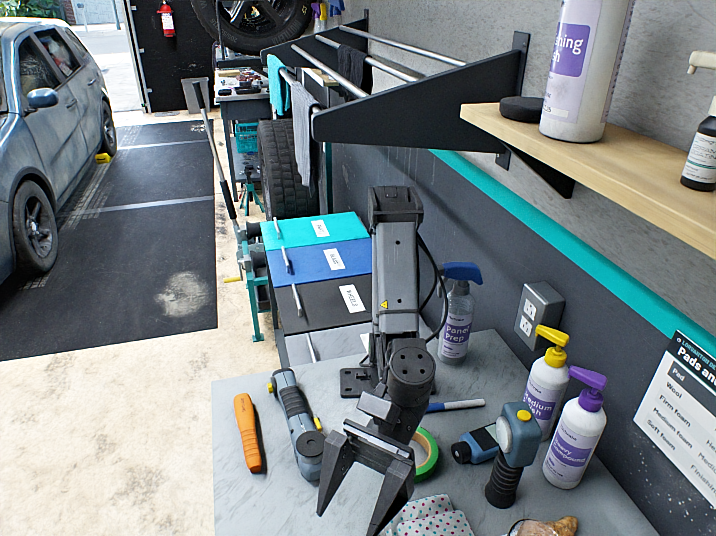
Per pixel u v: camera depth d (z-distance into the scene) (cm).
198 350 234.4
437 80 82.4
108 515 158.8
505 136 64.2
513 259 97.2
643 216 43.4
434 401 89.9
